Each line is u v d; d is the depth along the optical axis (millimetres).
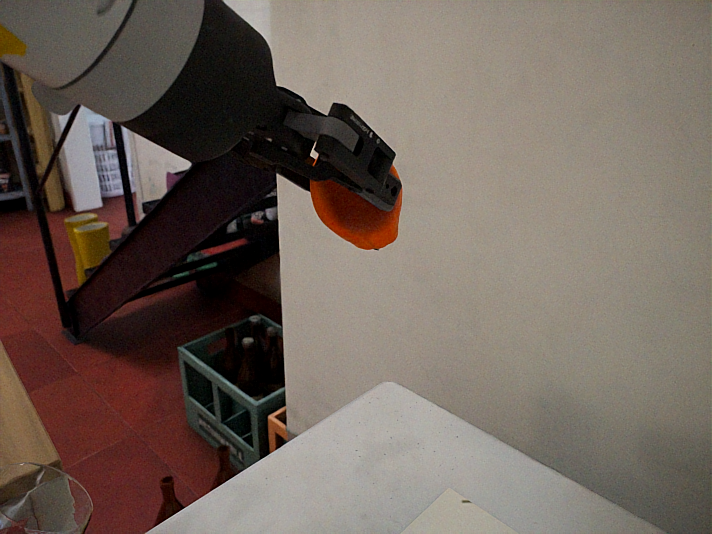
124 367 2016
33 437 410
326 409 760
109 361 2050
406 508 384
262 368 1718
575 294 453
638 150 388
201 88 235
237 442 1515
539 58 419
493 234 492
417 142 522
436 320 569
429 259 553
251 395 1651
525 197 460
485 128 467
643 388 435
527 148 446
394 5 496
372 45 526
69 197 3695
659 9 356
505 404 537
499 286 503
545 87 422
